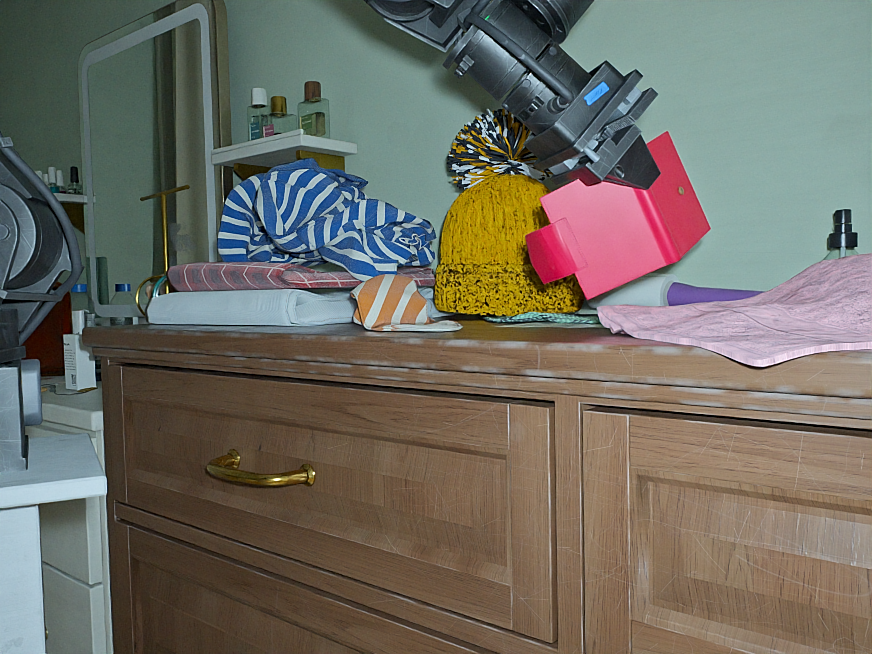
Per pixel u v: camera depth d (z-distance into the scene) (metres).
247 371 0.769
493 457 0.581
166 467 0.888
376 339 0.624
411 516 0.633
